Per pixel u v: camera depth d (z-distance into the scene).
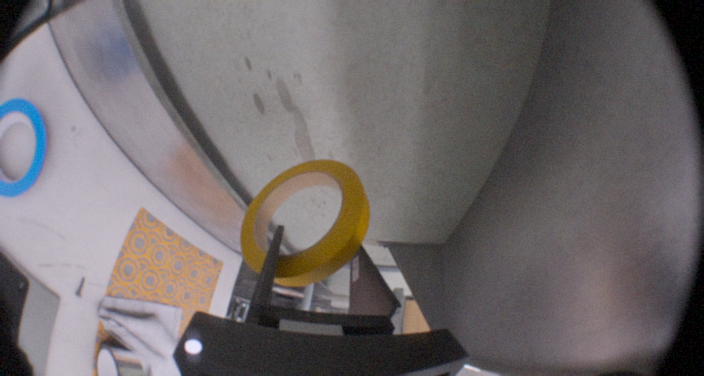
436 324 0.332
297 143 0.251
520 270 0.145
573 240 0.082
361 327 0.068
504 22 0.094
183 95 0.199
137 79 0.113
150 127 0.166
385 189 0.299
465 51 0.127
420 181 0.272
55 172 0.087
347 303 0.548
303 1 0.117
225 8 0.118
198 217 0.372
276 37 0.145
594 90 0.052
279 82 0.183
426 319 0.343
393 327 0.071
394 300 0.082
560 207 0.100
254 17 0.128
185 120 0.235
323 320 0.067
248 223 0.162
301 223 0.441
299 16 0.128
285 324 0.060
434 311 0.349
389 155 0.244
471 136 0.196
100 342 0.110
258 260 0.135
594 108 0.056
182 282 0.345
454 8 0.101
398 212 0.345
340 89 0.183
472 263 0.263
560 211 0.100
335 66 0.164
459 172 0.244
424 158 0.237
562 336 0.063
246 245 0.146
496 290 0.181
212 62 0.164
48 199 0.075
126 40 0.078
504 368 0.106
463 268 0.295
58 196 0.094
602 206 0.056
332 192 0.326
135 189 0.248
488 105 0.161
